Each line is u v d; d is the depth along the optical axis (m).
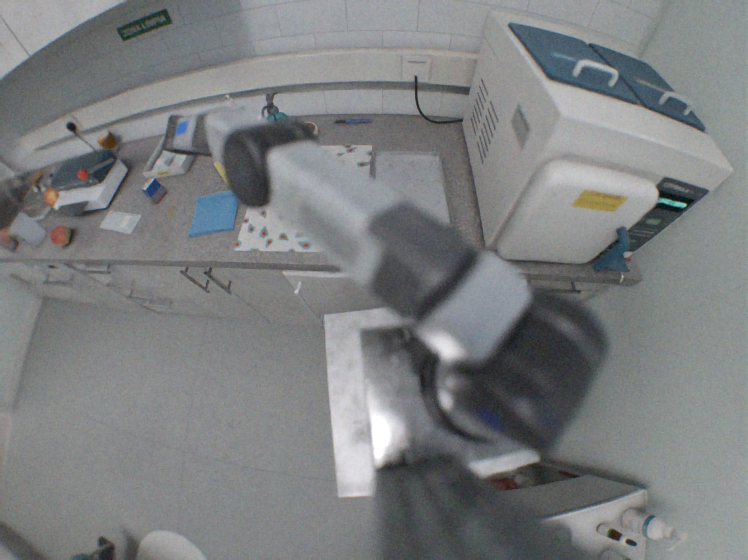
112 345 1.502
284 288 0.952
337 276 0.743
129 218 0.762
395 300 0.245
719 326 0.403
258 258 0.691
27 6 0.218
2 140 0.768
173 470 1.206
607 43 0.491
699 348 0.453
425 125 0.891
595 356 0.191
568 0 0.477
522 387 0.181
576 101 0.337
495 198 0.599
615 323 0.785
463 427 0.288
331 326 0.649
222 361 1.471
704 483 0.345
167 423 1.315
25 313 1.470
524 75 0.409
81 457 1.177
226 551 1.036
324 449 1.283
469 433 0.311
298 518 1.134
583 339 0.191
